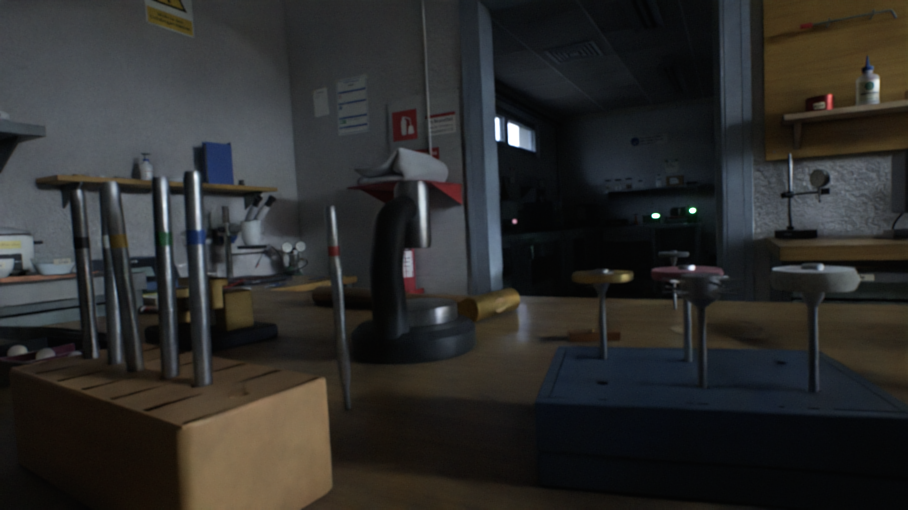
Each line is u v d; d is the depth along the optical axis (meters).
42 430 0.151
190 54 2.378
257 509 0.120
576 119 7.282
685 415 0.125
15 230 1.576
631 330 0.322
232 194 2.564
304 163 2.898
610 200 7.183
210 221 2.454
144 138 2.185
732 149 1.894
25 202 1.815
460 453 0.159
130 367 0.154
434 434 0.174
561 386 0.146
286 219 2.870
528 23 3.850
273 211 2.790
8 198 1.773
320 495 0.135
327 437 0.138
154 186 0.145
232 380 0.139
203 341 0.137
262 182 2.728
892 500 0.114
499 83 5.445
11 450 0.178
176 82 2.316
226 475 0.114
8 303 1.218
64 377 0.151
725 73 1.886
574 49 4.426
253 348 0.322
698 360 0.139
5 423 0.205
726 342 0.281
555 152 7.263
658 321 0.346
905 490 0.113
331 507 0.131
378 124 2.642
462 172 2.430
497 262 2.466
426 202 0.299
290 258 2.657
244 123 2.634
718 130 2.075
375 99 2.639
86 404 0.131
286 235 2.868
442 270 2.520
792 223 1.833
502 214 4.365
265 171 2.747
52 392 0.144
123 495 0.123
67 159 1.932
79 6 1.977
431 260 2.545
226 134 2.539
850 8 1.695
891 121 1.667
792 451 0.119
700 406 0.125
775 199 1.852
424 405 0.203
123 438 0.120
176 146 2.310
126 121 2.122
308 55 2.826
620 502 0.127
